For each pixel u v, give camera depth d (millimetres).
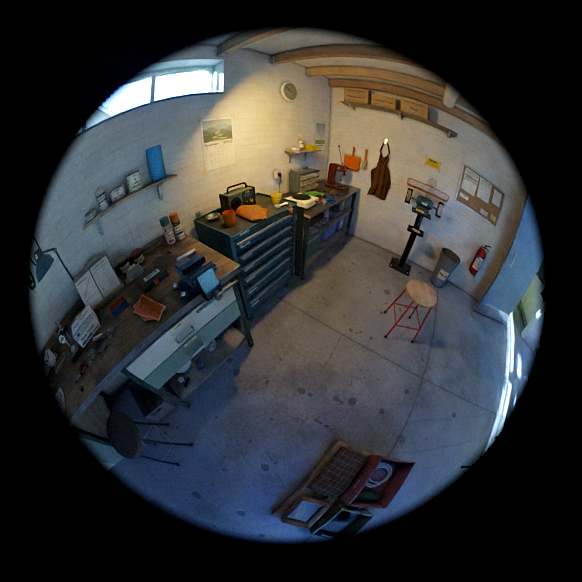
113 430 440
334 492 590
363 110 1568
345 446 895
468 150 964
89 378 422
